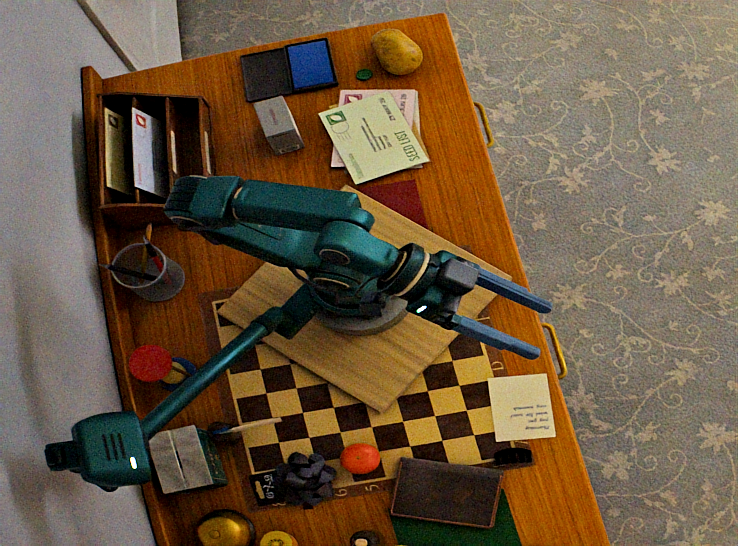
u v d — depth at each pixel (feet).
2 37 3.823
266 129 4.792
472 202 5.025
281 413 4.692
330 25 7.978
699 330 7.397
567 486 4.663
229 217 3.460
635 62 7.991
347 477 4.624
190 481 4.294
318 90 5.166
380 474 4.636
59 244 4.180
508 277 4.871
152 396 4.681
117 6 5.952
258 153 5.052
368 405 4.673
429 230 4.975
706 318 7.424
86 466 3.003
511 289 3.660
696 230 7.609
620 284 7.465
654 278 7.490
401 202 5.006
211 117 5.077
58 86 4.538
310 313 4.486
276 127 4.797
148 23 6.850
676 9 8.160
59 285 4.068
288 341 4.735
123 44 5.784
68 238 4.318
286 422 4.681
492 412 4.736
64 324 4.017
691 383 7.286
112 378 4.458
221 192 3.440
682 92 7.933
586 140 7.774
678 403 7.241
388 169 5.011
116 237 4.870
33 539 3.073
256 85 5.151
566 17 8.086
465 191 5.040
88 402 4.053
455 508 4.569
